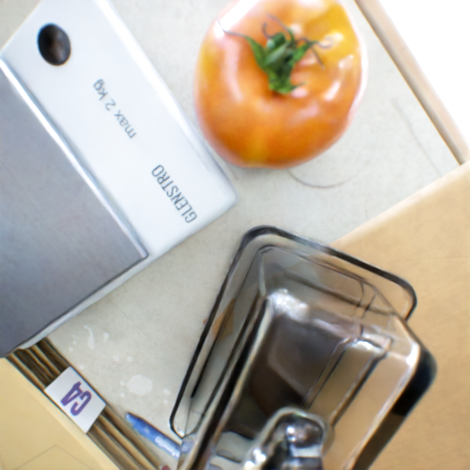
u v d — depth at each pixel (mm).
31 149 118
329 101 84
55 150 117
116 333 189
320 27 79
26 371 176
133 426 199
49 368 190
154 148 123
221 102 88
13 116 115
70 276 132
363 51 84
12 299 141
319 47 80
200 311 175
